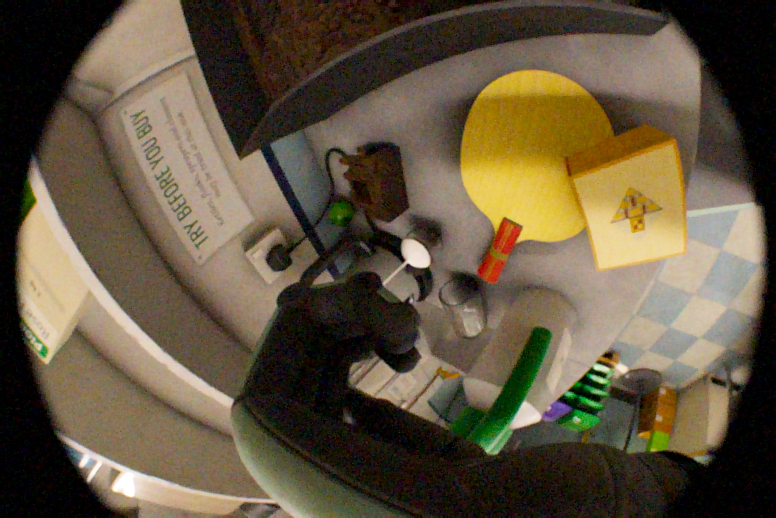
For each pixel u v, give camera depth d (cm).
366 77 14.4
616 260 10.0
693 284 29.5
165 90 14.3
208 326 29.7
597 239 10.5
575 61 6.6
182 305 24.2
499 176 18.1
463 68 13.4
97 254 7.4
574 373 26.5
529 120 12.4
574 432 93.4
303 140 39.9
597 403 74.5
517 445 110.4
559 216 16.2
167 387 25.5
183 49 12.3
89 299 7.5
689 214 19.0
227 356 29.0
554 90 9.2
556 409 91.3
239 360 32.5
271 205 39.7
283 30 10.7
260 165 35.4
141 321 11.9
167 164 20.9
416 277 40.2
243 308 39.8
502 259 23.9
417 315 6.5
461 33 7.6
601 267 11.3
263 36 14.2
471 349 71.7
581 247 16.6
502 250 22.9
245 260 38.4
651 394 60.7
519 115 12.7
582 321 20.8
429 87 17.2
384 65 12.3
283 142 37.0
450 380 141.3
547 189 15.5
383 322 6.3
